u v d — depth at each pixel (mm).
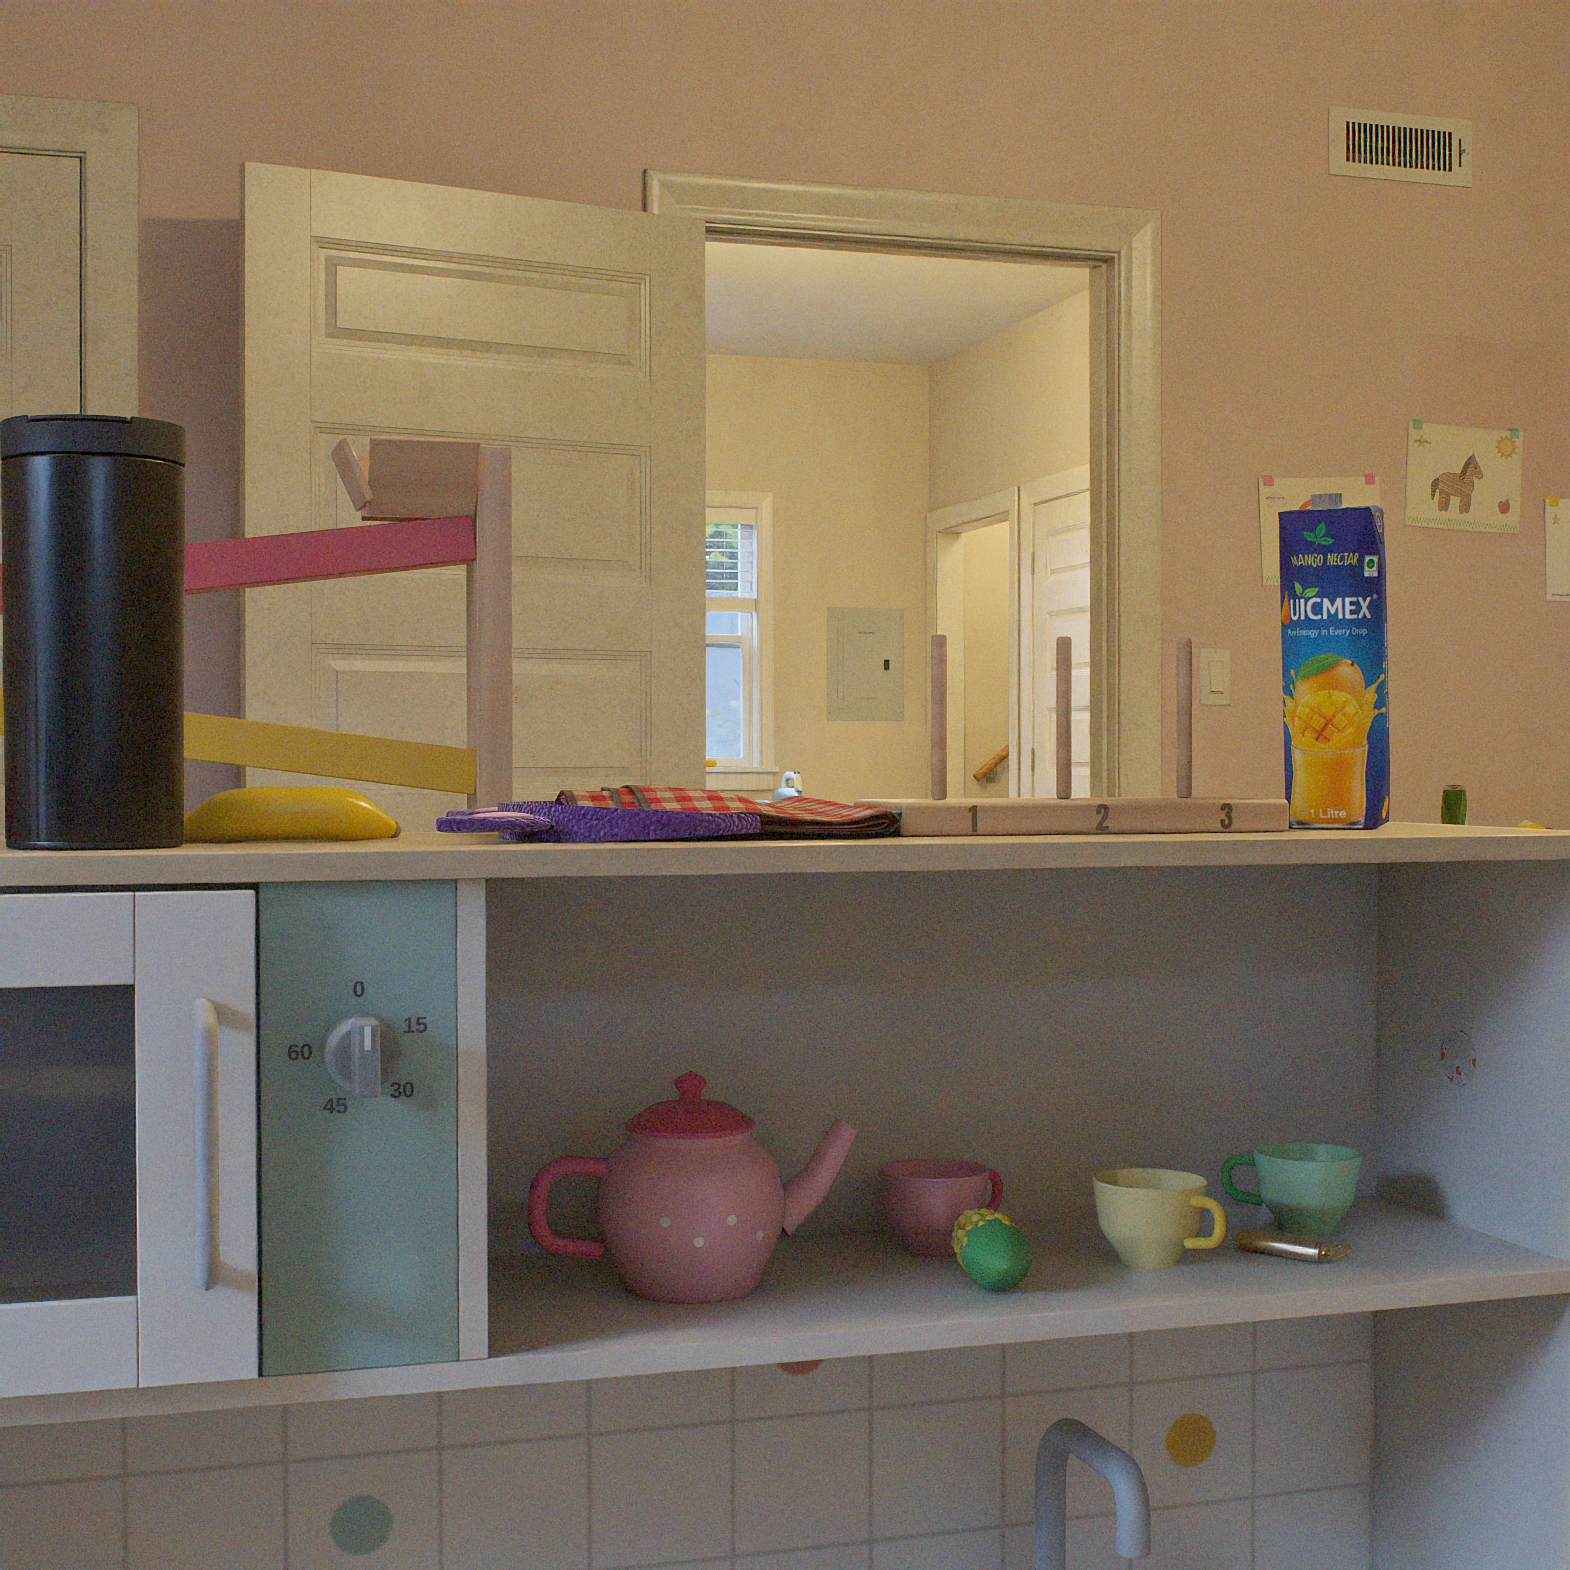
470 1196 874
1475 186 4513
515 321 3802
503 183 3920
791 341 9045
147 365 3744
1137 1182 1070
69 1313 816
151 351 3746
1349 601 1065
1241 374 4358
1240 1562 1182
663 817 920
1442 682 4503
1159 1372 1166
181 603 882
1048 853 935
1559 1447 1048
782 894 1101
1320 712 1075
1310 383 4404
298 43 3811
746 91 4051
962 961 1130
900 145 4141
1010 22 4204
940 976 1127
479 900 874
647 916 1081
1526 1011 1073
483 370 3772
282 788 935
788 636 9439
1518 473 4546
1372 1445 1206
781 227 4070
